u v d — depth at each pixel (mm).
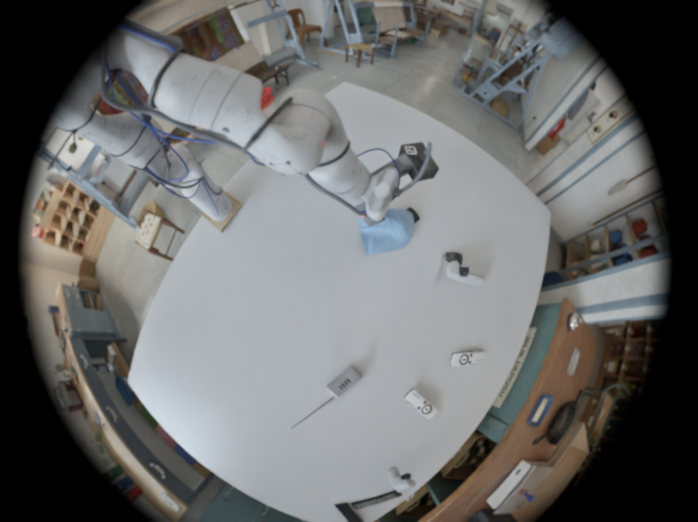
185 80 97
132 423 705
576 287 611
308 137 188
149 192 1633
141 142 183
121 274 1400
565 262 1531
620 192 538
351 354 585
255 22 1137
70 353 437
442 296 630
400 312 617
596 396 635
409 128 797
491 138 1881
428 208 701
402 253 660
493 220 701
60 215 643
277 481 442
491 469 369
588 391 1059
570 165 850
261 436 501
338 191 312
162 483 336
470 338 596
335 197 312
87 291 1039
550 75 1078
